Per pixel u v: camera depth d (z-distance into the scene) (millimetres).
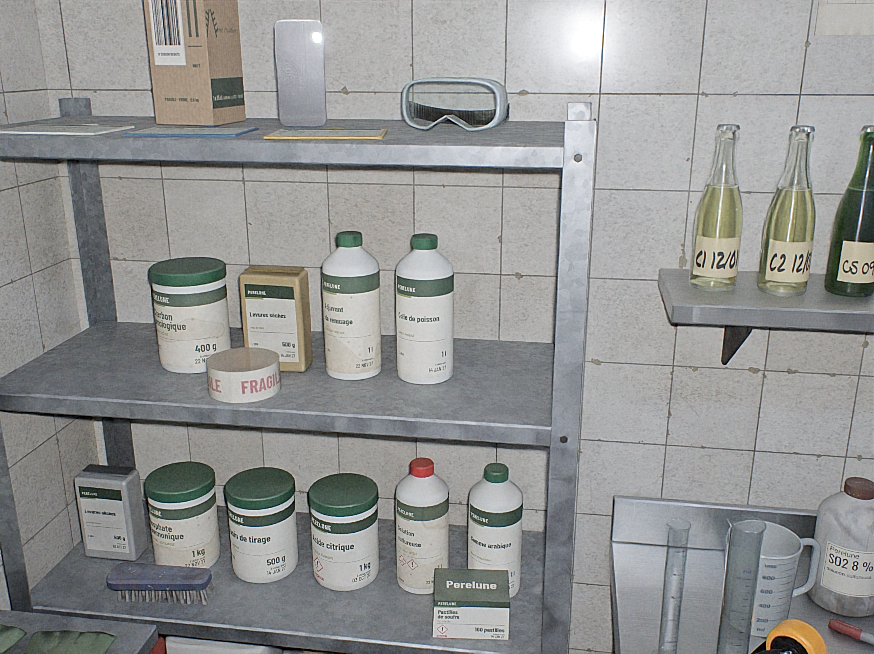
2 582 1464
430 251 1283
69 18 1474
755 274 1404
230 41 1331
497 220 1468
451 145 1074
